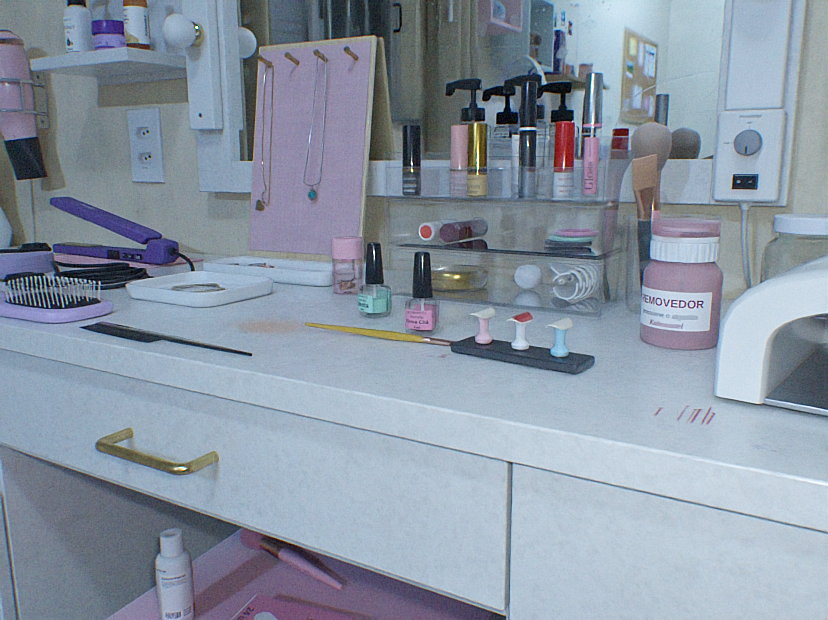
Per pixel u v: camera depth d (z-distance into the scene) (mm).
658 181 696
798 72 680
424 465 467
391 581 808
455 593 472
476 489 449
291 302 768
